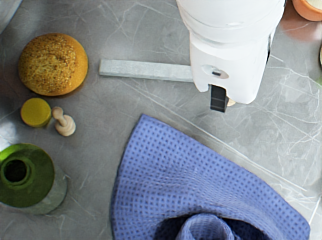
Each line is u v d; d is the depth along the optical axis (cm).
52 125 96.2
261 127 100.0
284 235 96.6
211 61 59.2
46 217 93.8
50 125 96.2
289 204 98.2
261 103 100.7
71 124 94.0
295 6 102.2
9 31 97.9
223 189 96.7
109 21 100.0
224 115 99.6
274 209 97.7
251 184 98.0
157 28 100.7
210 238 95.4
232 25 54.0
